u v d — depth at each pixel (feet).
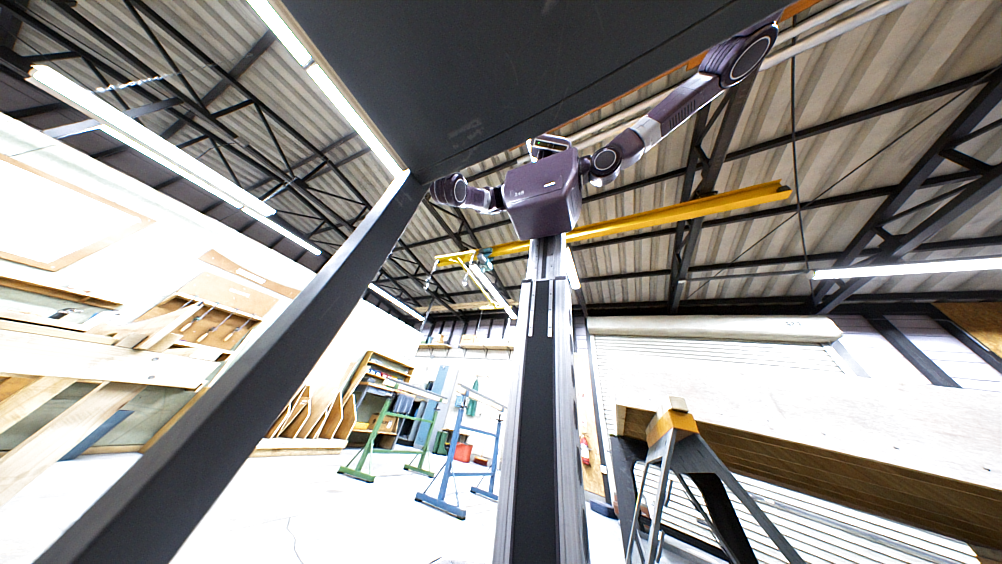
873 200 10.863
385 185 15.251
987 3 7.772
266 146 14.959
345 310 0.640
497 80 0.658
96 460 7.548
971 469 3.078
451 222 16.397
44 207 8.090
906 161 9.940
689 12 0.540
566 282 2.436
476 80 0.666
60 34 12.439
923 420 3.302
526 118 0.712
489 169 12.647
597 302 18.821
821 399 3.564
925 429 3.265
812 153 10.136
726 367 4.004
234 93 12.687
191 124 13.991
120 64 12.823
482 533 5.190
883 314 13.925
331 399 10.729
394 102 0.751
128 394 3.001
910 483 4.164
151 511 0.409
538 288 2.518
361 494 6.066
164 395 9.089
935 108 9.018
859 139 9.729
